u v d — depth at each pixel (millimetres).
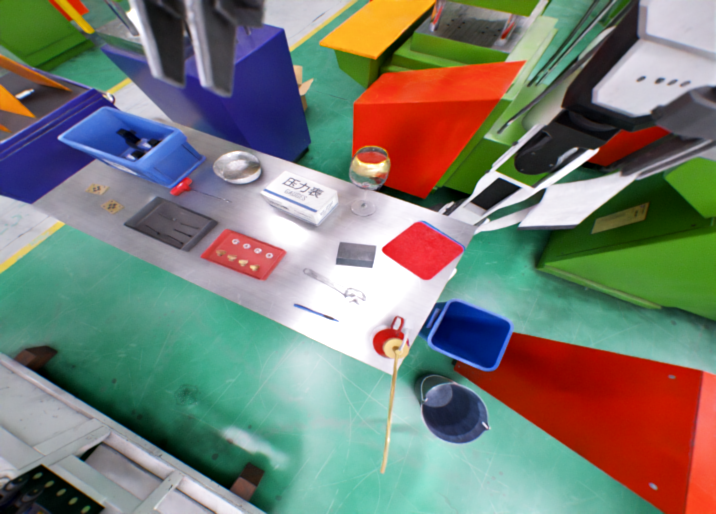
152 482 917
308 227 587
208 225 564
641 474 417
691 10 237
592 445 501
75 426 950
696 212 776
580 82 357
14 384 1017
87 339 1242
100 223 594
